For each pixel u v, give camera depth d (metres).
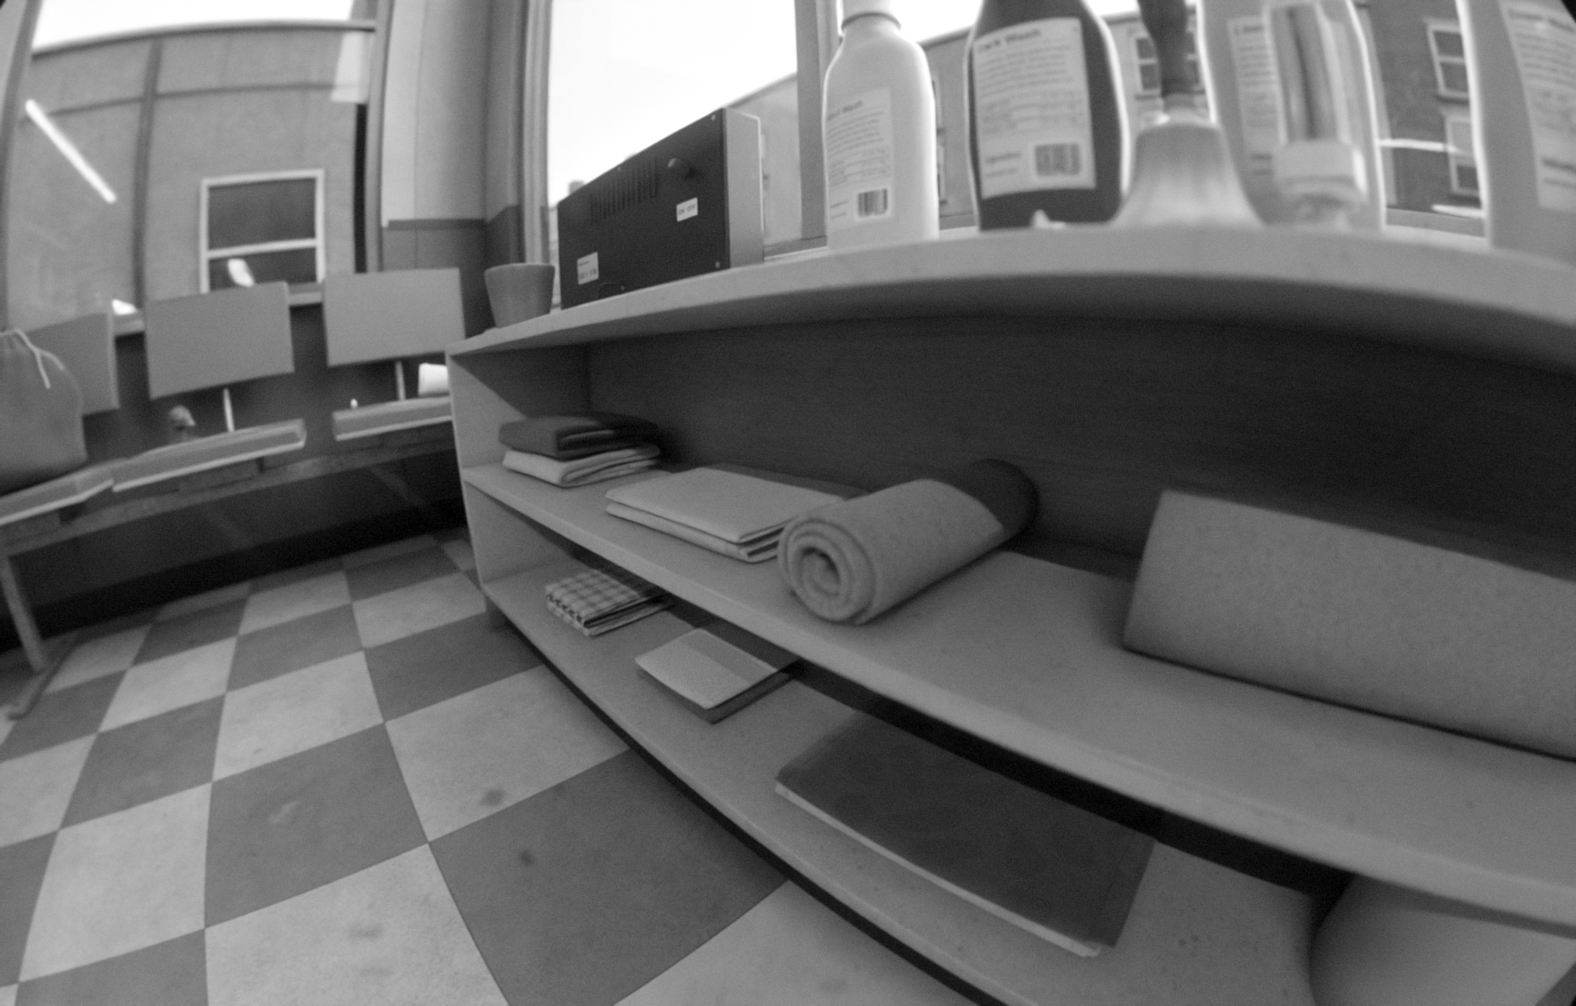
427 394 1.340
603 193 0.733
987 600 0.398
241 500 1.223
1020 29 0.229
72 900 0.252
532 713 0.792
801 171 0.735
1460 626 0.153
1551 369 0.155
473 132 1.487
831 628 0.369
